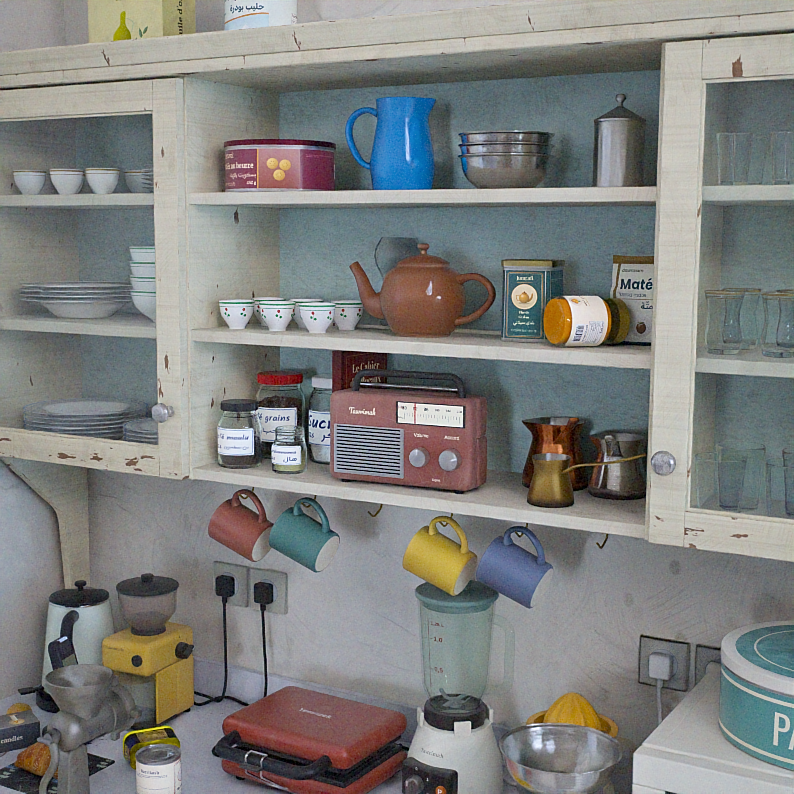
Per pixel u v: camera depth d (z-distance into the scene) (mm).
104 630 2458
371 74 1997
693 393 1655
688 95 1611
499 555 1874
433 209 2137
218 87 2116
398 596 2300
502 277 2086
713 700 1802
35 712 2436
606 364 1734
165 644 2349
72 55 2107
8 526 2518
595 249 1998
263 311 2061
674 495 1680
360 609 2346
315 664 2413
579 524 1781
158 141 2057
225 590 2458
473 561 1944
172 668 2374
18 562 2549
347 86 2161
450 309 1943
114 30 2215
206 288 2126
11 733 2249
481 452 1949
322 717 2126
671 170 1633
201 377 2132
